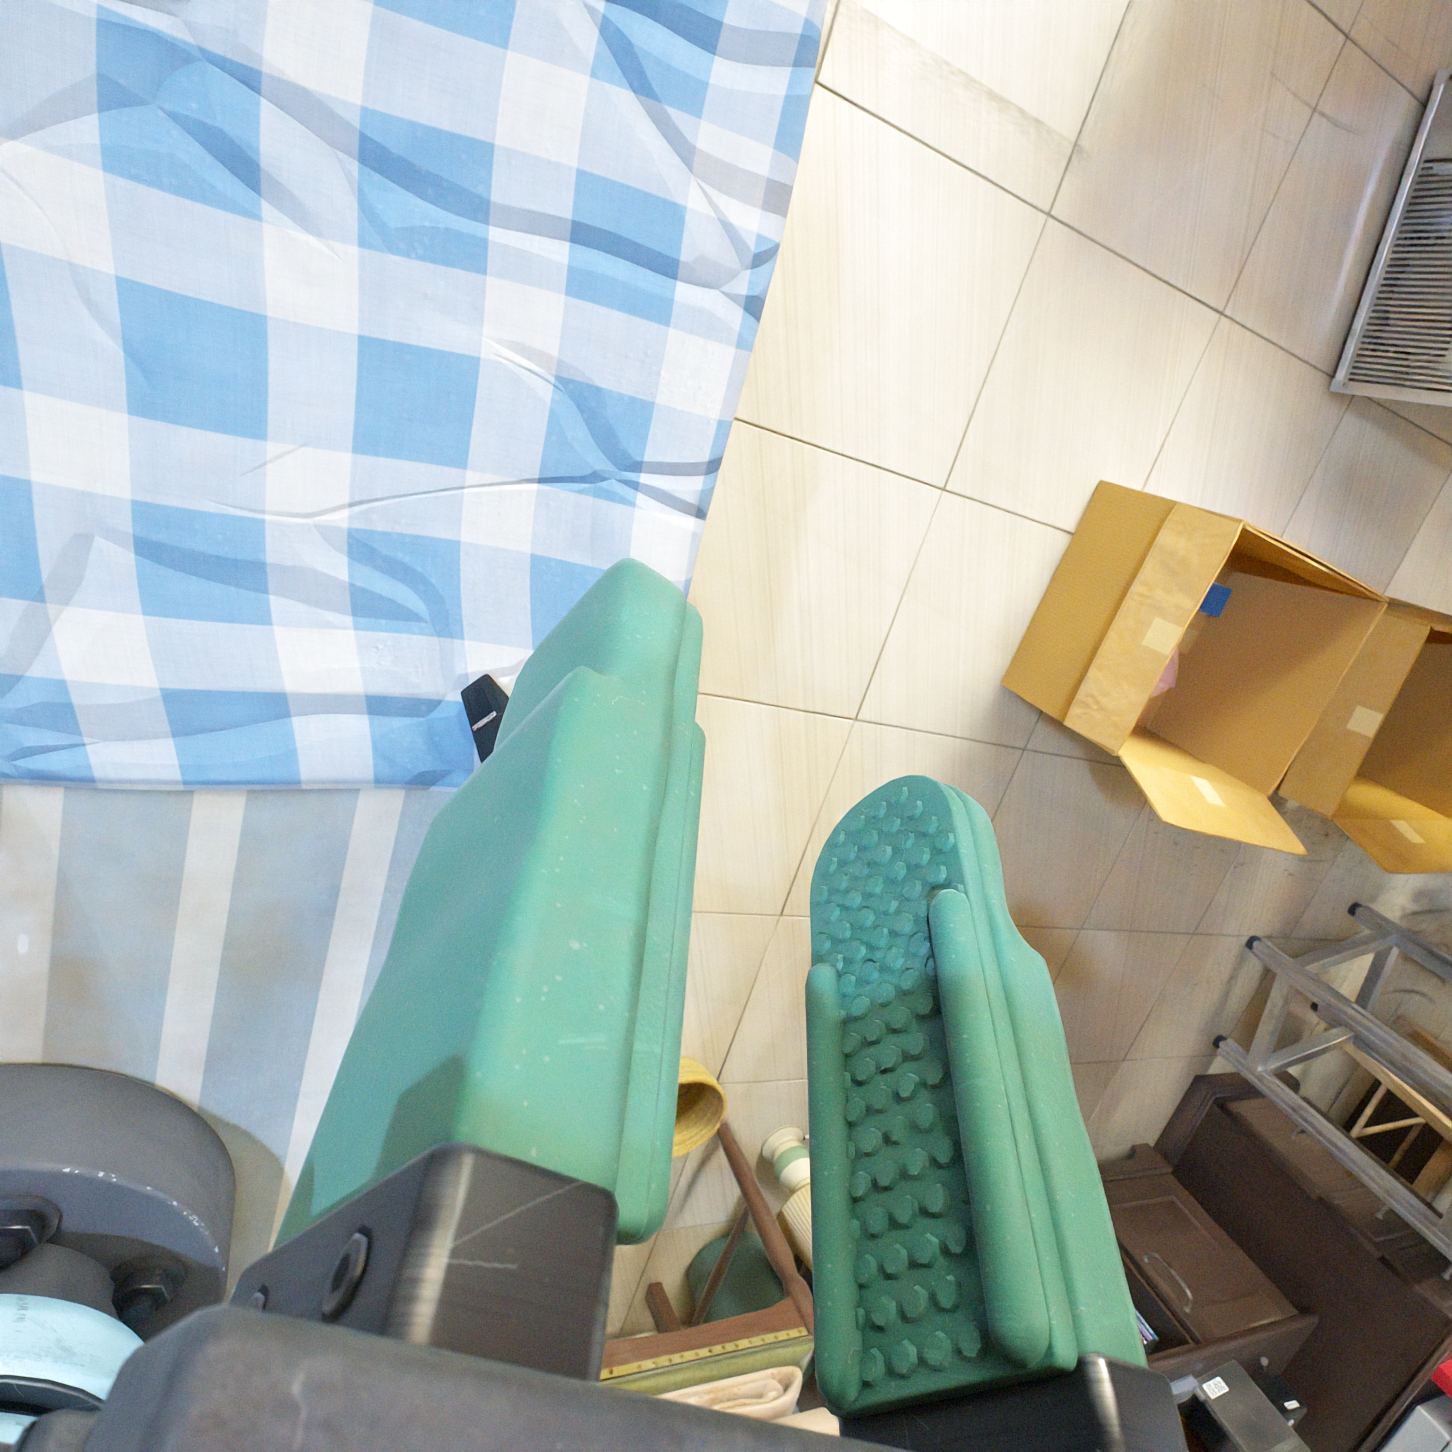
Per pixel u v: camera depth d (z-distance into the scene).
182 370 0.262
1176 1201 2.462
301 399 0.276
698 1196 1.944
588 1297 0.050
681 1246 1.996
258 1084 0.372
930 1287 0.088
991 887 0.115
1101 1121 2.487
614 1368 1.346
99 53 0.228
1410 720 1.967
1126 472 1.566
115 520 0.271
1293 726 1.607
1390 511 1.881
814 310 1.236
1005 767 1.757
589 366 0.304
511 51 0.260
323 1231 0.057
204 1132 0.362
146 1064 0.349
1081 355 1.431
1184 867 2.131
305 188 0.255
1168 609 1.362
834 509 1.376
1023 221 1.299
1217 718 1.731
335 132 0.253
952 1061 0.097
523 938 0.062
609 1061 0.061
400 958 0.081
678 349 0.312
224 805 0.319
